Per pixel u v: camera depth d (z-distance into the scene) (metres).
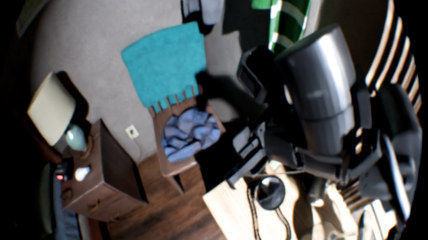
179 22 0.663
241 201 0.349
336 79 0.050
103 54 0.515
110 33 0.475
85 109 0.602
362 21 0.096
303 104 0.075
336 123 0.059
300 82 0.069
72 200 0.407
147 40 0.568
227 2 0.462
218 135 0.698
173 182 0.784
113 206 0.667
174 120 0.799
